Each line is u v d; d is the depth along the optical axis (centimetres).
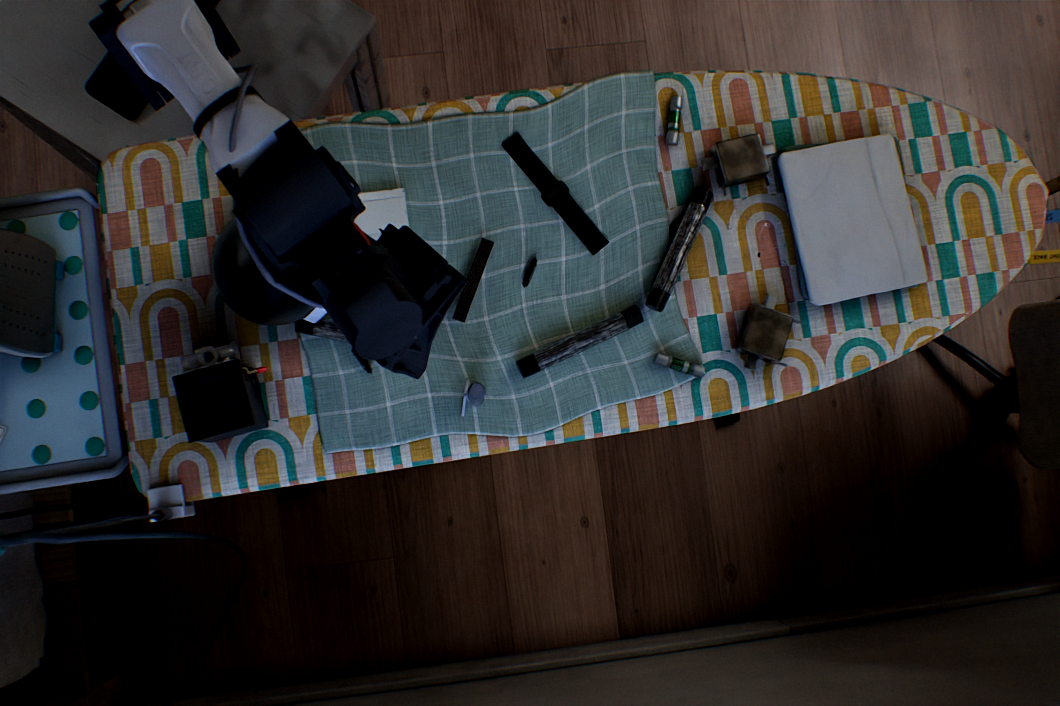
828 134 128.0
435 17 218.6
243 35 133.4
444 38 218.3
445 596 207.8
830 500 214.8
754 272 125.7
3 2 131.7
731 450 214.4
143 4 108.4
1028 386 174.6
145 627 203.2
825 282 123.5
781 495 214.2
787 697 153.8
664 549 211.6
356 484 208.6
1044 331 168.0
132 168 121.8
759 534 213.2
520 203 124.4
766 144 125.5
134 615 203.2
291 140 82.2
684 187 126.1
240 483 119.3
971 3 227.3
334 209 83.0
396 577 207.4
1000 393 210.8
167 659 202.9
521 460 211.3
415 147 124.1
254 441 119.8
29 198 121.2
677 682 172.8
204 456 119.3
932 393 218.4
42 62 131.3
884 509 215.4
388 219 122.2
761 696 156.4
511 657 204.3
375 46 142.2
